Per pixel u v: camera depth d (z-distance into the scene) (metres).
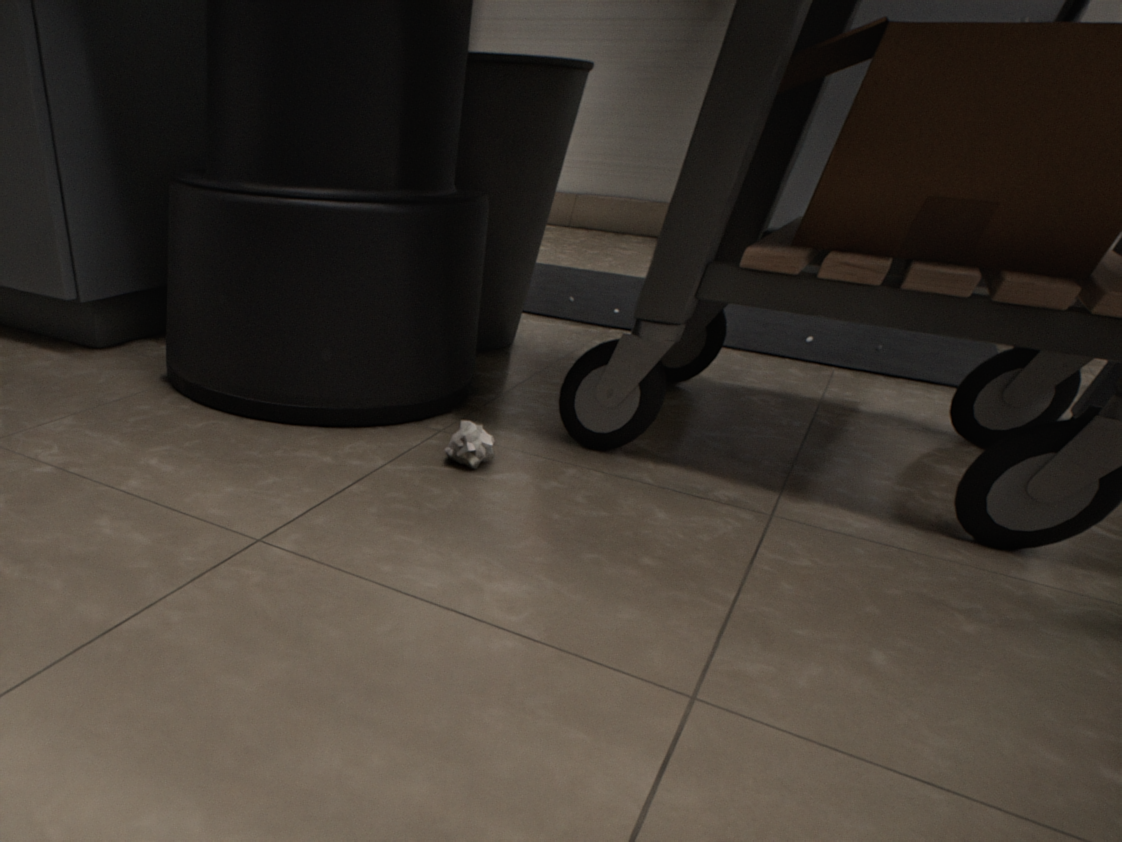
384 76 0.595
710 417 0.815
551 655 0.444
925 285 0.518
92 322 0.899
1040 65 0.465
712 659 0.449
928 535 0.601
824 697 0.424
